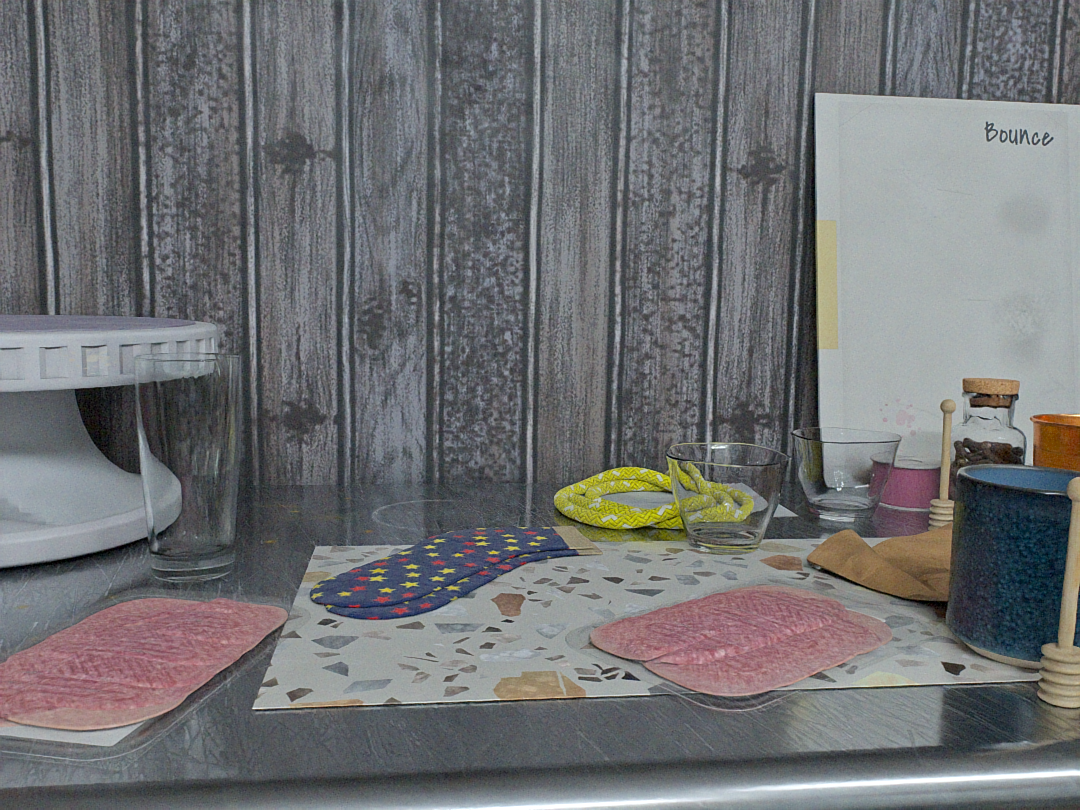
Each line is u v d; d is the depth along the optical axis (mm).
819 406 962
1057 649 466
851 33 980
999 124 999
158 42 898
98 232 912
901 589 620
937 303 982
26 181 898
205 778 381
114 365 639
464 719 438
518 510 848
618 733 427
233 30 904
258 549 709
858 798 398
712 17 959
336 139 927
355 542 733
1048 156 1005
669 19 954
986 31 997
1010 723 444
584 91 953
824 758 409
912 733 432
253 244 929
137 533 706
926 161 987
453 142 943
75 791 371
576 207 966
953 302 984
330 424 958
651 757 405
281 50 911
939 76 997
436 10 926
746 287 996
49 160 899
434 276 955
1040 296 997
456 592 607
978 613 510
